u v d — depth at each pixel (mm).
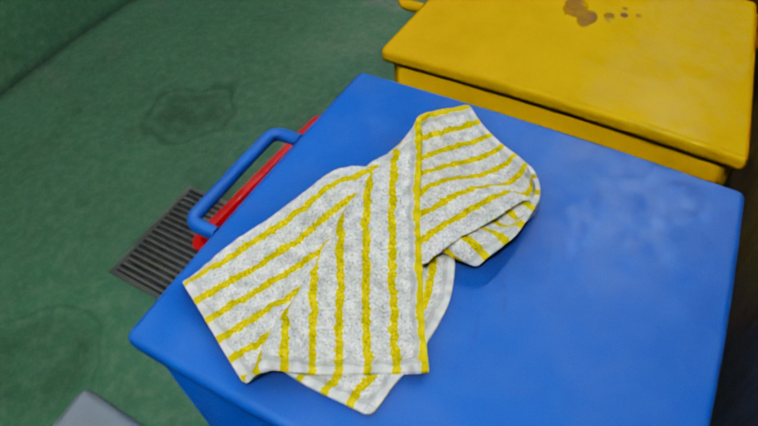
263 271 484
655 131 609
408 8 795
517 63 686
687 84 659
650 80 664
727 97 643
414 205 495
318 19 1984
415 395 420
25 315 1219
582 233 515
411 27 742
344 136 606
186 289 485
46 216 1415
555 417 405
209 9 2065
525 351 441
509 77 668
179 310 471
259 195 554
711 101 638
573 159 577
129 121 1653
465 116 600
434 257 496
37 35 1832
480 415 409
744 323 661
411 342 439
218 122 1633
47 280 1282
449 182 525
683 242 505
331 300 451
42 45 1865
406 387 424
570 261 495
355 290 459
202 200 556
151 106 1695
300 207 511
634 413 404
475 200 508
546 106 657
